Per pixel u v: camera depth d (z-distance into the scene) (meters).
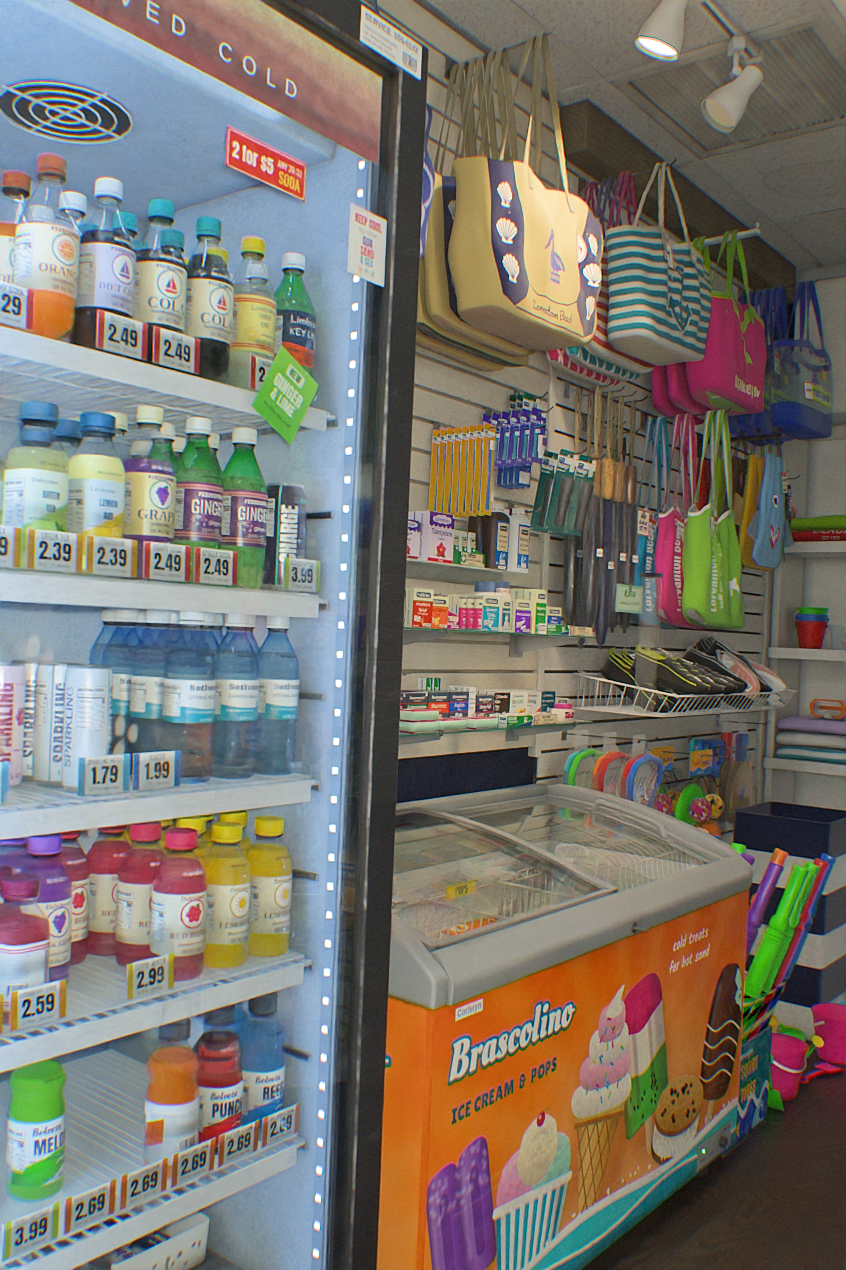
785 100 3.030
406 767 2.686
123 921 1.504
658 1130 2.358
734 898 2.631
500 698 2.734
